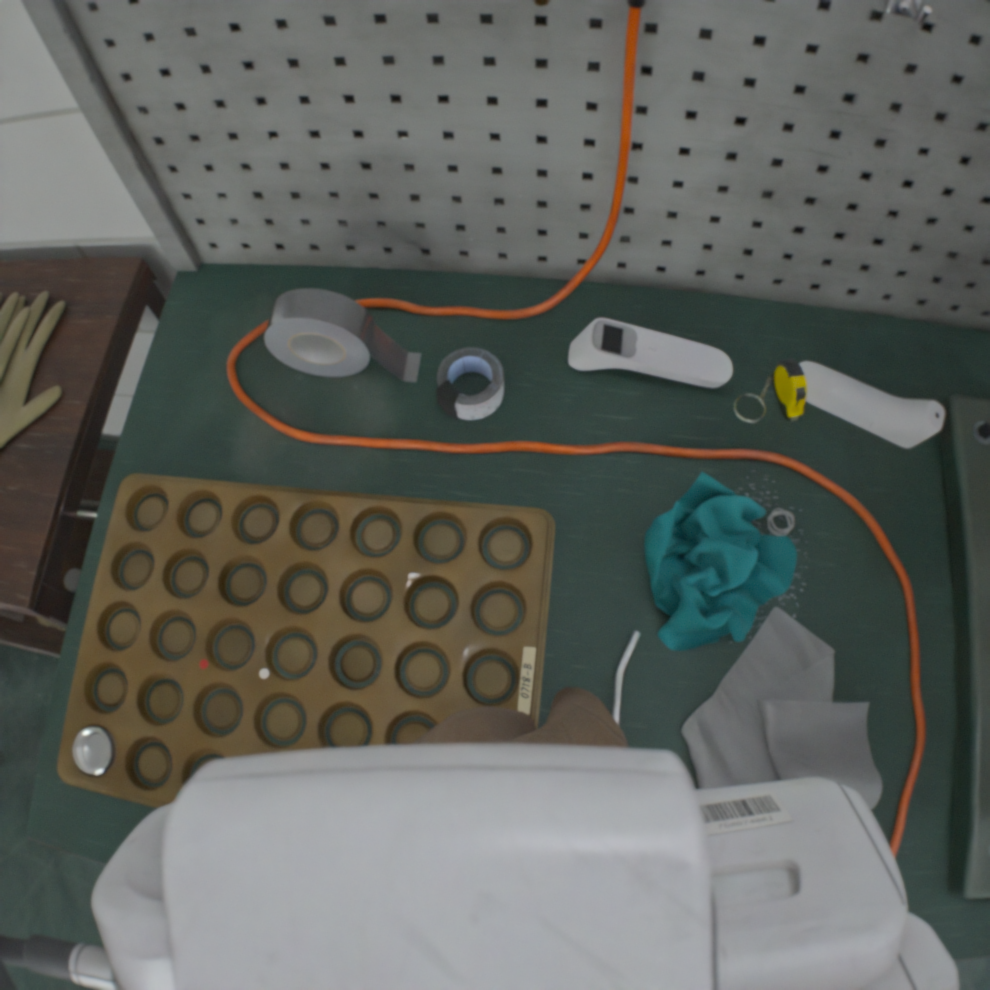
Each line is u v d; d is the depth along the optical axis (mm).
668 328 728
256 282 782
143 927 140
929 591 614
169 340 763
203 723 613
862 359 704
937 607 608
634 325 732
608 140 582
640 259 711
